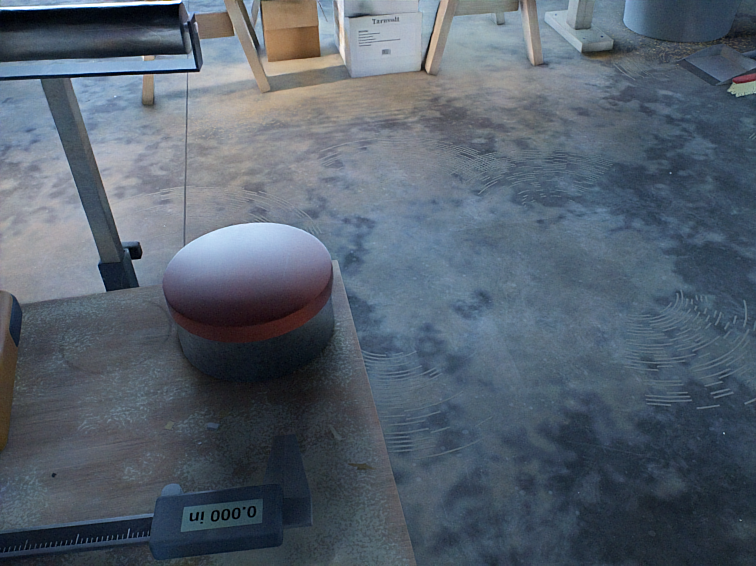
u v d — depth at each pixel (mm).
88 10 744
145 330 486
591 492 1302
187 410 430
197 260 460
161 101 2640
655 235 1923
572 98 2596
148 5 749
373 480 389
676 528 1243
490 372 1541
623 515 1264
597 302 1713
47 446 411
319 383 445
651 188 2108
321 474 392
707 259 1837
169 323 491
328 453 403
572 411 1452
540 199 2073
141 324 491
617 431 1410
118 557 356
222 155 2312
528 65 2839
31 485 390
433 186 2139
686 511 1268
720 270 1800
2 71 788
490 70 2807
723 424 1419
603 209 2026
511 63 2858
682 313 1677
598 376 1526
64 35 742
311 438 411
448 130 2419
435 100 2604
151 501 381
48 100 800
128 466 399
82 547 353
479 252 1878
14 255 1905
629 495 1296
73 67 793
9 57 757
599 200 2063
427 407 1467
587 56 2900
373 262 1853
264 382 446
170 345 474
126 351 470
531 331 1639
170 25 744
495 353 1585
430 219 2002
